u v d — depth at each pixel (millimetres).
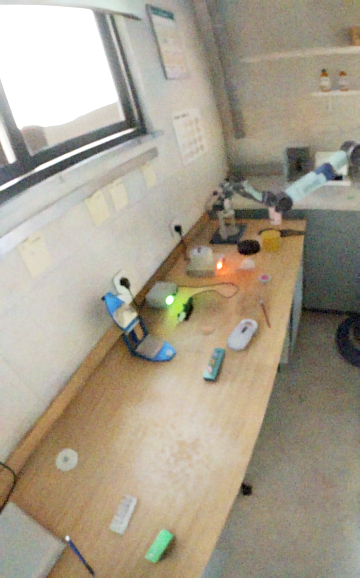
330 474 1110
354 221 1436
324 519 943
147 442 737
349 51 1197
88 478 671
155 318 1174
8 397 716
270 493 1130
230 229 1591
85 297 981
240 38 1519
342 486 1040
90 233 975
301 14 1244
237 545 961
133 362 1003
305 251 1701
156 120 1254
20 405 752
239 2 1342
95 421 828
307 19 1252
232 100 1728
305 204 1506
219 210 1415
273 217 1559
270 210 1548
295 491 1101
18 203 684
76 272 934
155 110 1237
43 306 824
